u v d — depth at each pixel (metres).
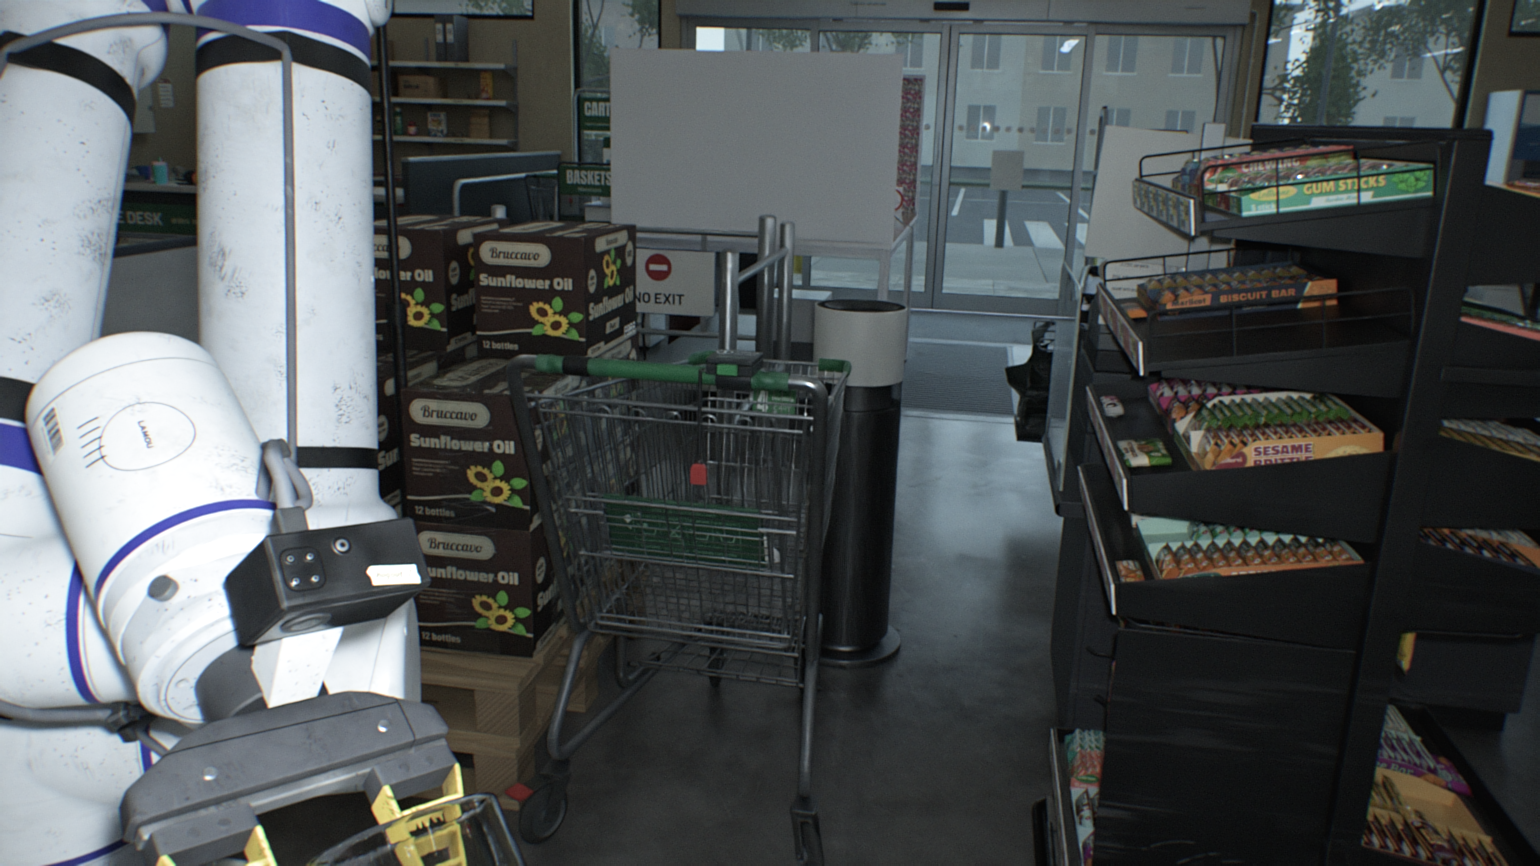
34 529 0.662
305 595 0.452
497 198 8.164
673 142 5.117
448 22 8.928
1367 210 1.456
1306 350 1.511
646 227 4.839
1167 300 1.860
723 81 5.011
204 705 0.518
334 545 0.469
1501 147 7.785
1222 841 1.692
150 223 7.243
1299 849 1.674
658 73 5.053
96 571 0.534
